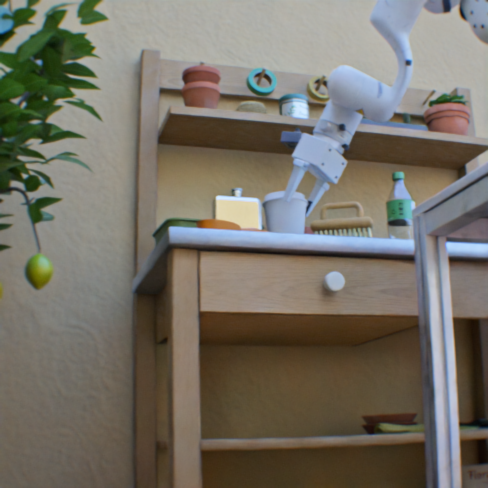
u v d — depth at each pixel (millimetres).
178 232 1334
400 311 1439
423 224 1273
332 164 1600
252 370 1833
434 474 1179
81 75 1494
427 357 1240
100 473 1671
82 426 1687
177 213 1878
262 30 2077
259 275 1378
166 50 1980
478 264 1516
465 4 1255
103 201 1833
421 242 1276
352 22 2169
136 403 1685
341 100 1533
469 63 2254
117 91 1913
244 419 1797
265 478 1774
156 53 1911
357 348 1922
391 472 1865
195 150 1933
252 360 1839
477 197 1120
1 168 1290
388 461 1870
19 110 1242
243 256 1378
